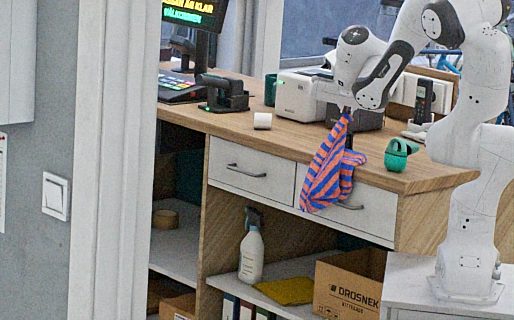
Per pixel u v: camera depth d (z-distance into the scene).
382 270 4.044
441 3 3.052
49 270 2.754
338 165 3.648
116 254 2.653
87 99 2.576
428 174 3.612
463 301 3.163
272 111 4.287
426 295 3.198
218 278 4.190
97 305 2.647
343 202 3.696
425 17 3.075
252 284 4.128
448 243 3.258
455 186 3.673
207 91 4.379
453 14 3.043
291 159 3.811
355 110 4.032
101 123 2.570
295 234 4.425
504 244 3.884
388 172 3.603
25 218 2.799
